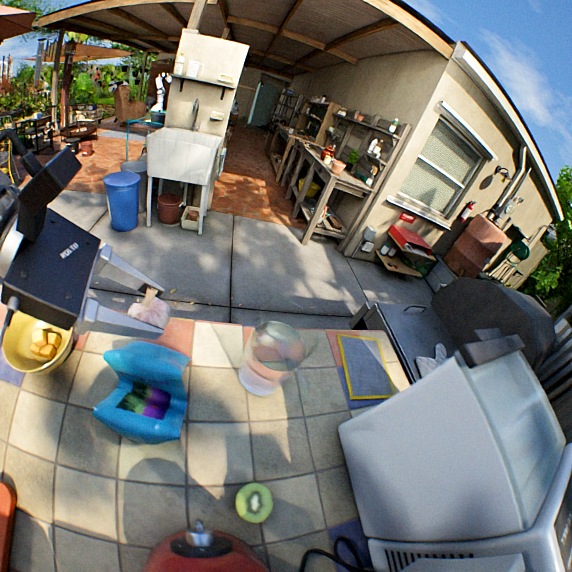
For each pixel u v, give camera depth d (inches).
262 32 108.64
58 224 6.67
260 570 4.52
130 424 8.70
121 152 119.66
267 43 134.73
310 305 75.95
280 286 77.88
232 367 16.08
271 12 73.04
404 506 7.39
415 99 69.20
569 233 143.40
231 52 57.15
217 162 84.53
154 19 87.40
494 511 3.56
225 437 12.15
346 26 69.31
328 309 77.45
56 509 4.28
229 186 126.02
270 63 227.94
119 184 58.15
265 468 11.41
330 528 9.14
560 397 27.99
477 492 4.68
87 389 10.55
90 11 47.68
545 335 21.21
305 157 115.14
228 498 9.37
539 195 99.86
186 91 63.44
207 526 7.71
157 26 104.41
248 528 8.26
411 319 28.93
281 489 10.62
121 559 4.12
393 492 8.39
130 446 9.49
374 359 20.95
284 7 64.89
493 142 74.16
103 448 8.62
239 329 18.80
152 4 61.86
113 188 57.77
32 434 6.51
